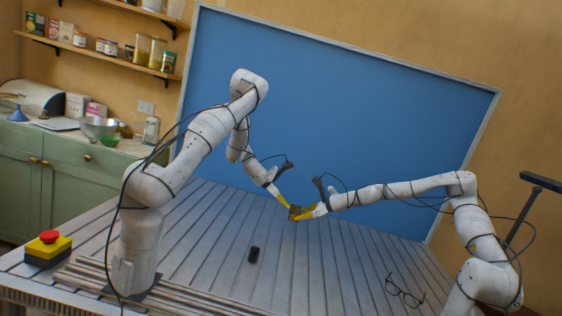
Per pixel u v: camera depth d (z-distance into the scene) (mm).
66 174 1481
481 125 1300
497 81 1332
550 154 1400
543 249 1534
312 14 1319
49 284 633
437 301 1004
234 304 703
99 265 704
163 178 570
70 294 626
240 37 1293
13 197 1544
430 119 1319
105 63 1722
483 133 1399
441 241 1568
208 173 1482
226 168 1466
